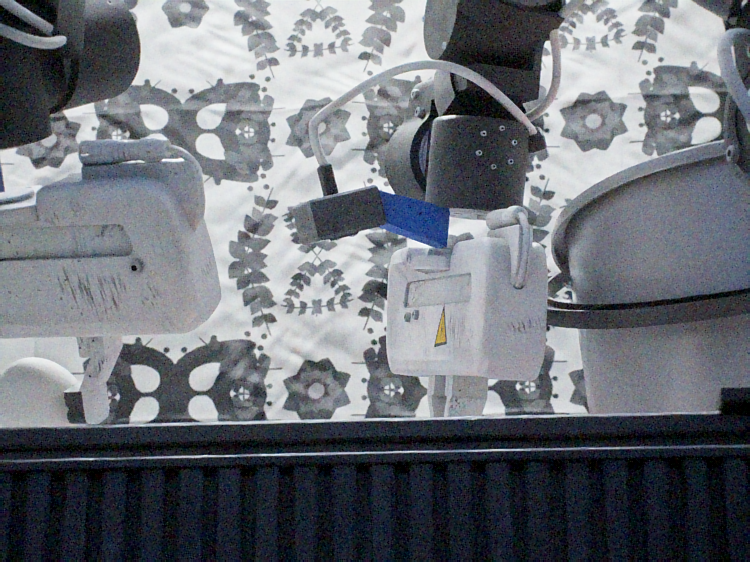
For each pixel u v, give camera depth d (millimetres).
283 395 1629
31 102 969
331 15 1726
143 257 961
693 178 1069
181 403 1624
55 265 975
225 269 1662
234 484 669
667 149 1667
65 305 979
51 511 674
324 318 1638
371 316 1637
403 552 661
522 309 1076
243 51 1728
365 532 664
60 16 975
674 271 1066
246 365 1637
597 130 1682
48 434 724
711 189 1062
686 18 1705
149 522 667
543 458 663
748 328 1037
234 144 1699
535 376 1081
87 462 674
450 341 1126
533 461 664
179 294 960
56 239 974
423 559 656
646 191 1087
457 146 1152
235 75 1720
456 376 1142
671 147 1667
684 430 707
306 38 1725
